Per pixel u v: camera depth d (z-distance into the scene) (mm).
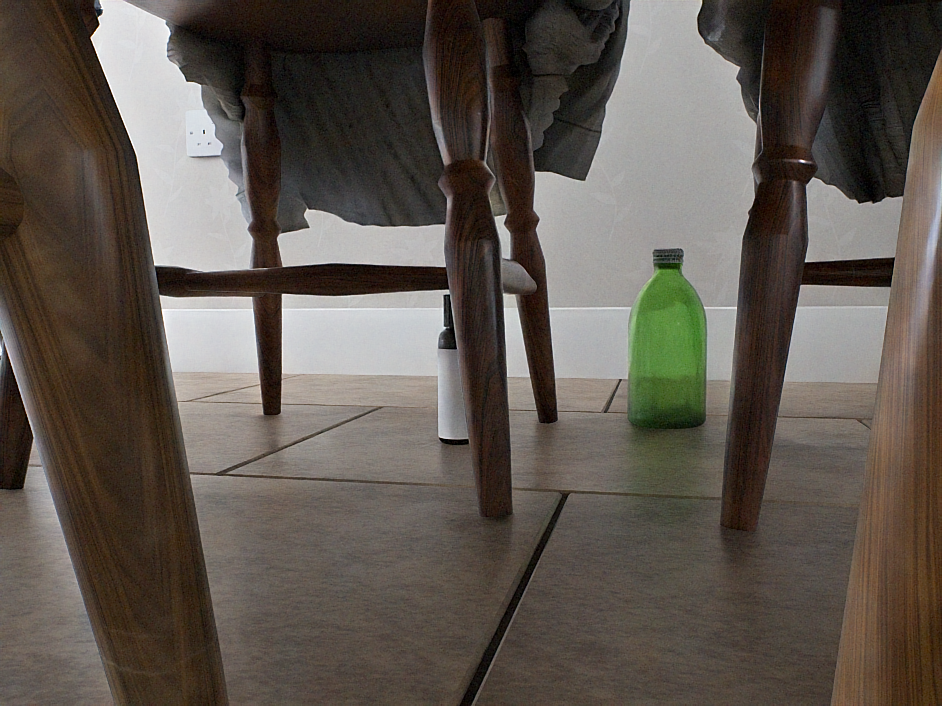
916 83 865
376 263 1456
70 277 175
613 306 1364
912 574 165
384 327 1444
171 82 1520
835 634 345
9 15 169
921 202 158
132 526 188
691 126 1311
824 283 642
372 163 999
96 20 622
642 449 751
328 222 1471
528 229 843
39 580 419
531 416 956
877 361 1260
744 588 400
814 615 366
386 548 466
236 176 1014
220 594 397
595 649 333
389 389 1236
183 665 198
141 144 1545
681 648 333
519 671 314
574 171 952
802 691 297
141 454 188
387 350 1446
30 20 171
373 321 1447
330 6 754
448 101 528
